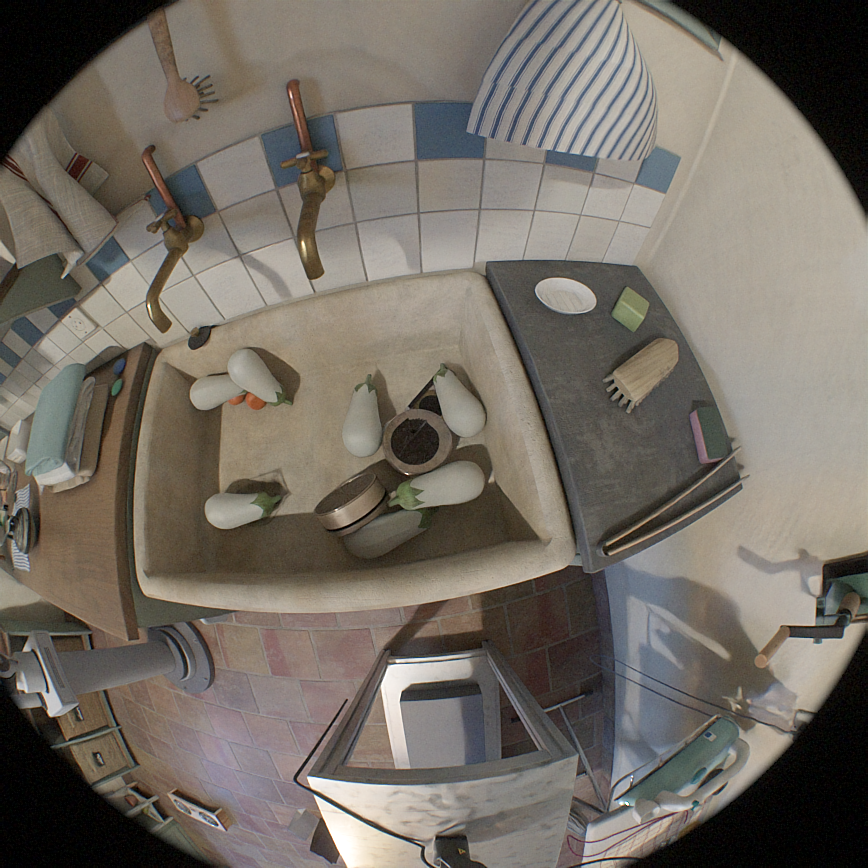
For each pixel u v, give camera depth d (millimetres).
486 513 580
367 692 602
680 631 508
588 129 199
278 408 680
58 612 727
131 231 273
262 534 572
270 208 360
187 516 535
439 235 482
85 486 376
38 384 405
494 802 191
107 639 866
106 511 358
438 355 715
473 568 372
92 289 317
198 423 650
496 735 715
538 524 402
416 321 629
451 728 678
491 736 715
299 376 709
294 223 400
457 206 427
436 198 408
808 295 154
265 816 455
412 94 236
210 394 587
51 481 312
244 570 541
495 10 99
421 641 1030
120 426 425
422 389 675
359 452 578
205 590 355
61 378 324
